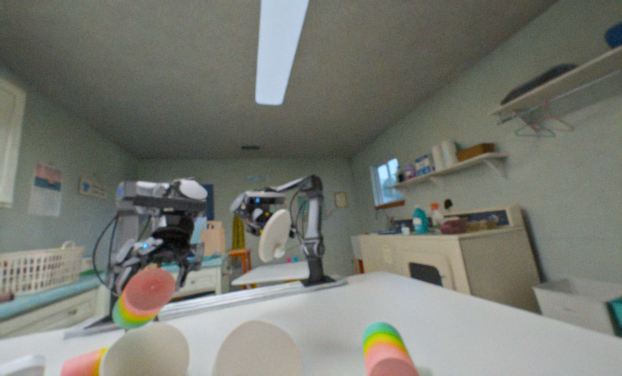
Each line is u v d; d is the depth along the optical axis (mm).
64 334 618
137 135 2662
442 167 2259
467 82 2119
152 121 2397
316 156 4211
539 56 1605
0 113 1185
